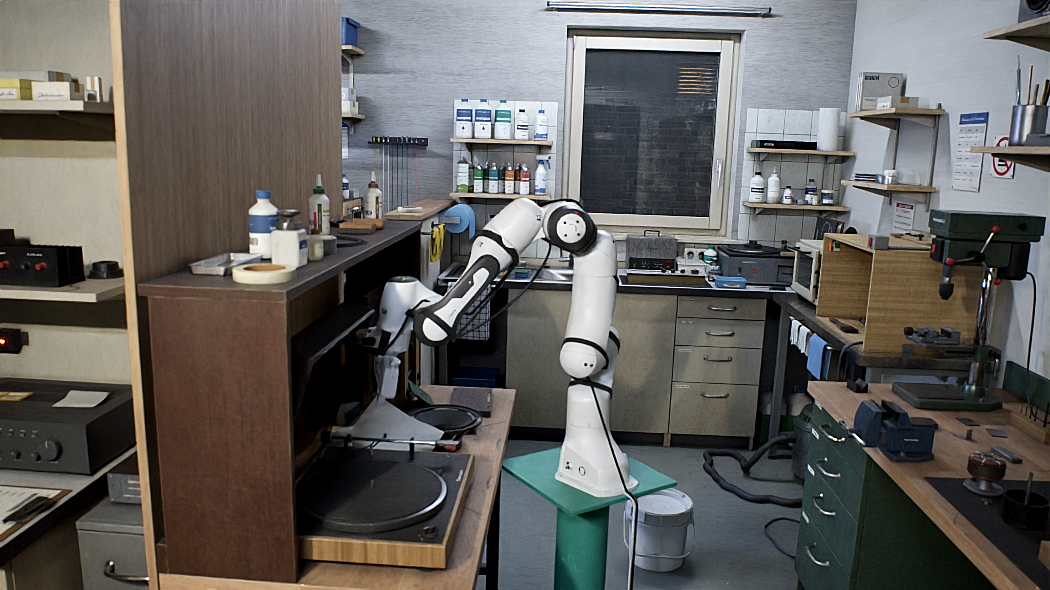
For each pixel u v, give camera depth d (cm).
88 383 198.2
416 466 168.8
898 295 270.4
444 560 140.4
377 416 193.9
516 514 332.9
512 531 317.9
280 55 188.7
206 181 152.8
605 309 188.4
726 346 400.4
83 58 191.2
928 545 221.1
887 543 221.7
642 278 402.2
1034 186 250.3
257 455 133.1
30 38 191.1
